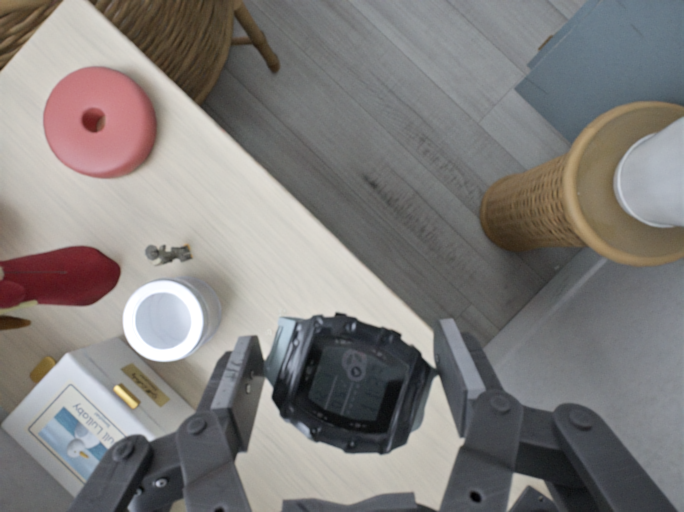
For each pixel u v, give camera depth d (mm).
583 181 539
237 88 985
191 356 354
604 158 537
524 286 973
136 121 330
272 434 353
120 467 94
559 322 822
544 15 955
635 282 724
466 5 960
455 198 974
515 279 974
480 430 93
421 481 350
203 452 95
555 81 834
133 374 326
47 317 358
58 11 350
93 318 356
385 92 973
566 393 647
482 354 124
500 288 976
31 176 355
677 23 564
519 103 962
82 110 331
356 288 347
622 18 618
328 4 972
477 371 112
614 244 540
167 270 353
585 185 539
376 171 979
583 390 622
